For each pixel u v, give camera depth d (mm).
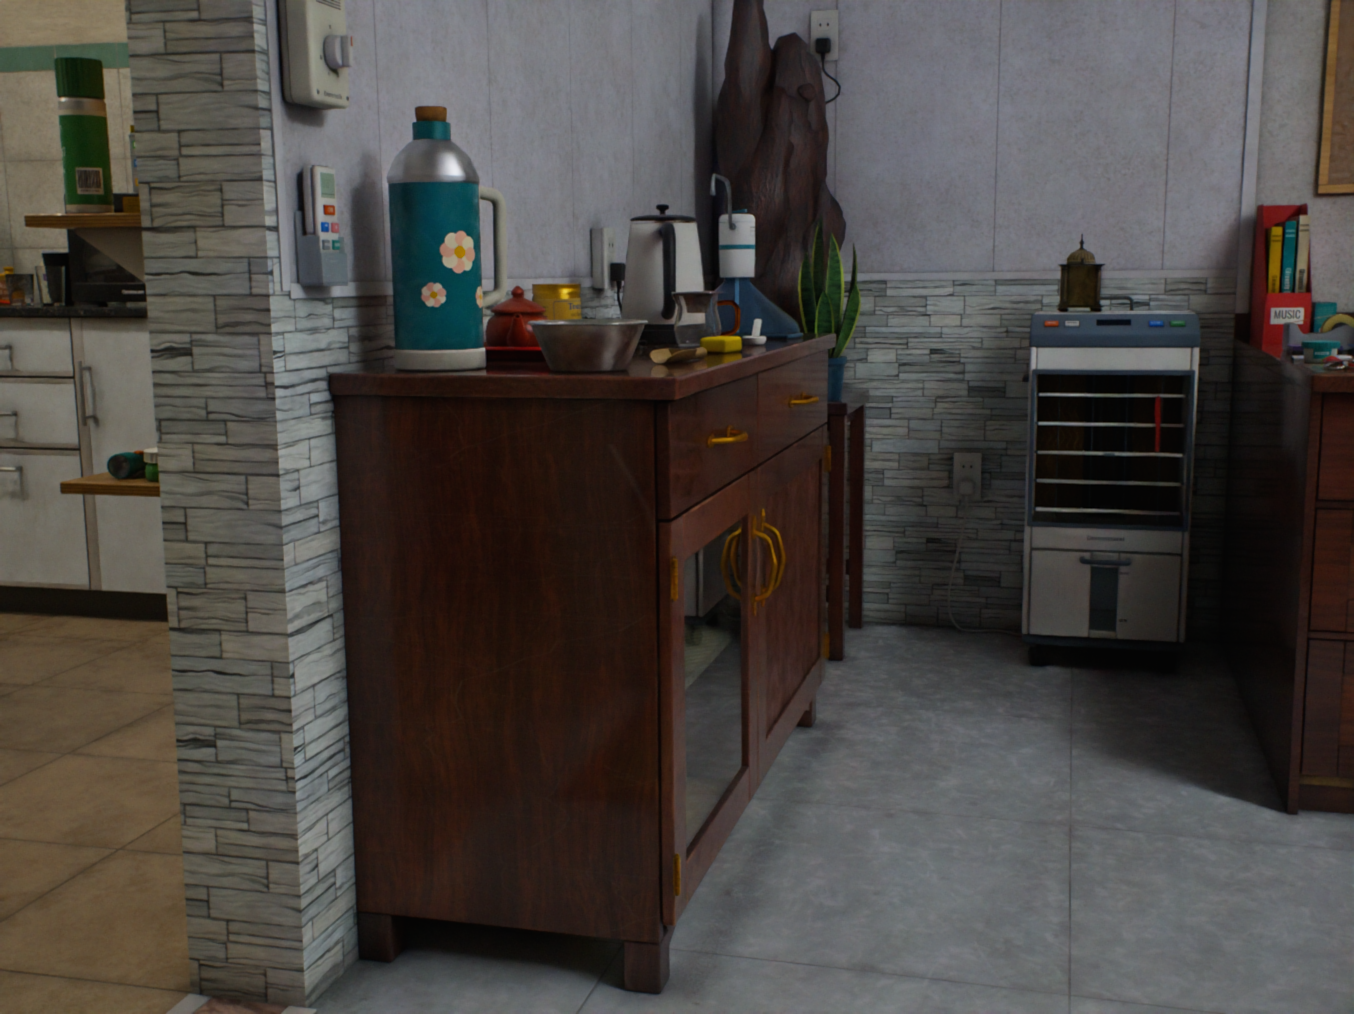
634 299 2596
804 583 2786
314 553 1858
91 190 1875
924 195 3697
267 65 1718
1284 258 3275
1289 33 3444
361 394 1869
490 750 1913
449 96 2217
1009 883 2244
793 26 3714
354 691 1950
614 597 1836
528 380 1807
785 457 2523
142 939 2086
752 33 3492
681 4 3473
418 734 1936
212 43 1705
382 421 1879
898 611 3878
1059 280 3645
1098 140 3574
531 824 1915
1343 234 3480
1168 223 3563
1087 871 2287
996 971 1966
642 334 2577
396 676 1931
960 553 3812
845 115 3715
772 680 2508
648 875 1884
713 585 2337
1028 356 3692
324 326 1865
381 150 2007
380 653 1932
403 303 1892
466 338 1904
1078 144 3587
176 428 1796
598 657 1855
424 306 1880
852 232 3756
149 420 3835
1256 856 2344
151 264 1770
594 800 1887
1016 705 3150
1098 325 3311
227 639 1825
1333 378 2376
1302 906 2163
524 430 1832
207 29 1703
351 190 1928
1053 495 3583
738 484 2170
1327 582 2445
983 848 2379
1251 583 3086
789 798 2607
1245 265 3529
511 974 1968
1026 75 3592
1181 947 2034
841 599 3489
